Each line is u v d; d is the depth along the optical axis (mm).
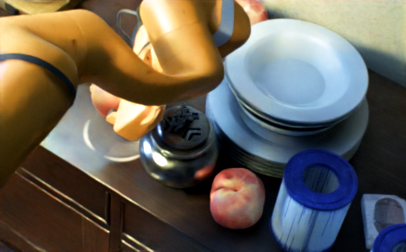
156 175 1208
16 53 754
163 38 977
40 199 1487
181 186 1215
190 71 962
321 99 1256
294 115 1194
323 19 1486
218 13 1024
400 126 1386
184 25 972
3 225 1683
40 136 780
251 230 1220
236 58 1261
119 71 898
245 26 1048
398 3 1367
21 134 758
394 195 1265
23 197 1543
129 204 1244
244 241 1206
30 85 750
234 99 1327
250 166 1270
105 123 1328
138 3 1526
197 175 1203
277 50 1311
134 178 1262
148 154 1210
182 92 947
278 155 1246
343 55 1293
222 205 1166
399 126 1385
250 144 1256
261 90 1239
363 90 1242
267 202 1256
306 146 1274
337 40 1312
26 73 748
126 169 1272
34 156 1385
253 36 1299
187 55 966
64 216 1474
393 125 1386
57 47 779
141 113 1087
